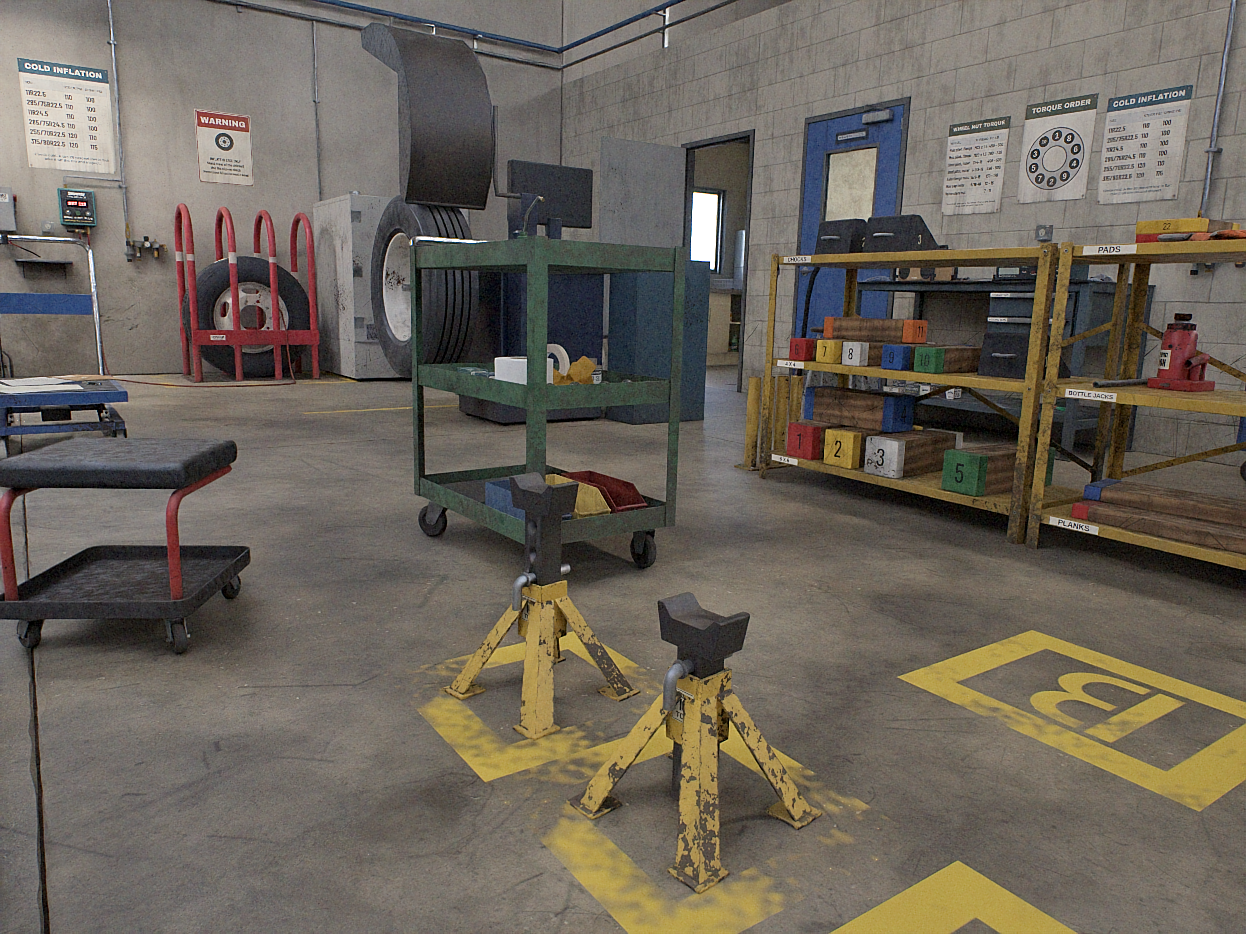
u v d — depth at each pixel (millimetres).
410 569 2374
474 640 1896
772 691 1686
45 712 1524
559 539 1596
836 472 3400
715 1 10171
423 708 1577
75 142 6906
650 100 8020
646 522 2348
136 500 3059
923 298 5779
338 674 1708
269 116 7676
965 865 1172
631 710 1591
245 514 2908
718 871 1138
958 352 3077
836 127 6261
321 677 1693
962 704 1652
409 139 4309
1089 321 4400
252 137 7628
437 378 2497
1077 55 4838
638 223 7507
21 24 6593
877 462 3253
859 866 1165
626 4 9510
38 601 1712
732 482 3646
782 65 6647
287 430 4691
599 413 5403
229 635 1886
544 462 2113
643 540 2409
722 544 2704
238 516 2880
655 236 7624
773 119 6772
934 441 3327
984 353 2996
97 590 1880
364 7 7867
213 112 7420
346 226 7167
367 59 8065
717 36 7211
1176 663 1875
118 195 7135
